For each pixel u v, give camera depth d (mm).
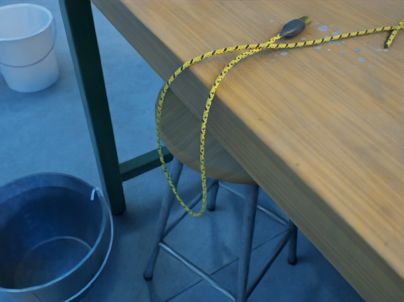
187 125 655
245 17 381
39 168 1357
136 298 1060
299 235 1214
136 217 1235
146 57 393
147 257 1143
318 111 288
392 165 254
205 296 1071
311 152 259
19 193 1035
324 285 1106
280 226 1233
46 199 1080
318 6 402
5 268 1041
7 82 1628
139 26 378
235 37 355
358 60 337
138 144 1454
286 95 300
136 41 400
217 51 318
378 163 255
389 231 220
